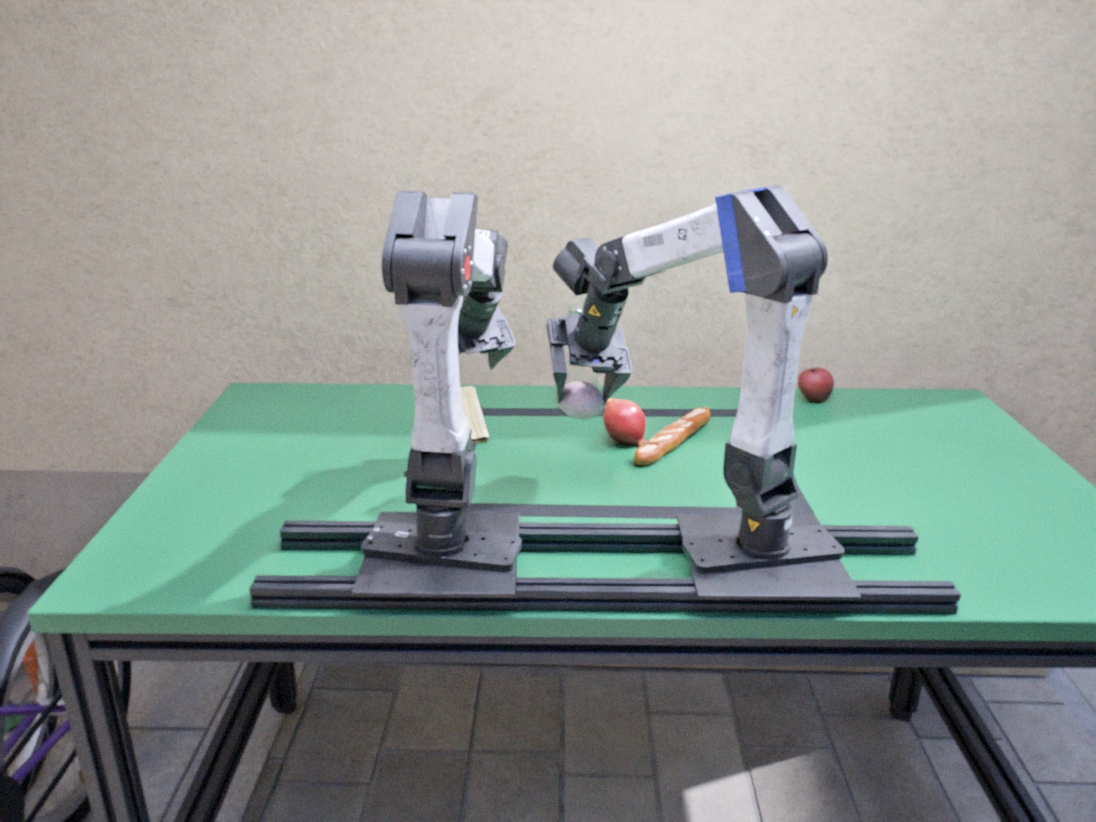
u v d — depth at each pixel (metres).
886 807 1.841
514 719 2.063
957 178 1.747
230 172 1.776
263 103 1.722
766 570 1.127
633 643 1.122
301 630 1.103
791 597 1.078
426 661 1.134
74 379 1.961
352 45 1.677
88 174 1.784
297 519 1.305
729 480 1.124
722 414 1.675
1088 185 1.747
